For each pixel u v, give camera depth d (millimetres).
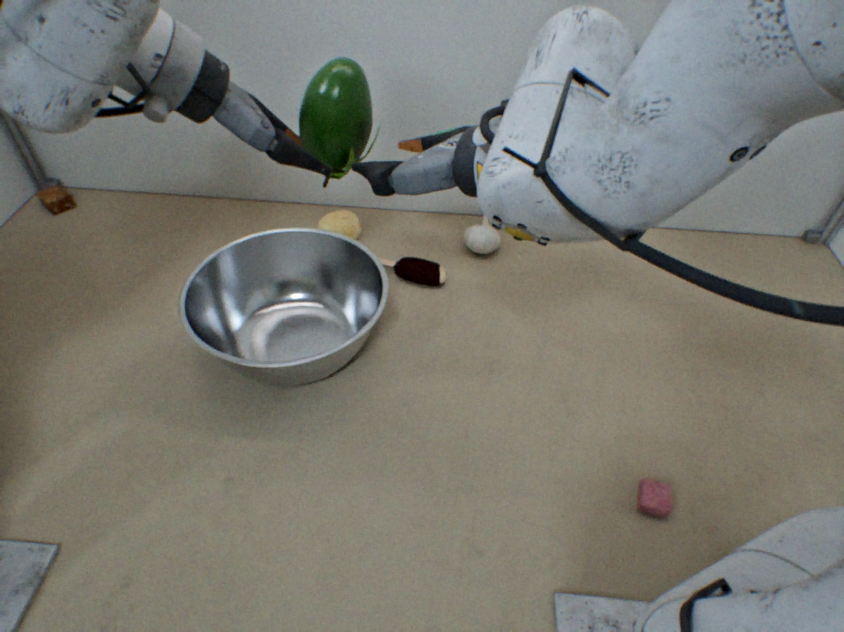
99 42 367
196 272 735
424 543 597
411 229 984
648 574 580
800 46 191
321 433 689
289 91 881
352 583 566
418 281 869
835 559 270
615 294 878
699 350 799
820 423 716
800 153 884
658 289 889
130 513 612
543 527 612
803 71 196
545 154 283
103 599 551
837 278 918
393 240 961
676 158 247
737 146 244
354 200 1017
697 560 591
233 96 510
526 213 319
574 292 879
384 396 730
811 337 823
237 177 1003
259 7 796
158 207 1012
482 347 794
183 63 471
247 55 846
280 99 891
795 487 653
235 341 780
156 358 766
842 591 179
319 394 730
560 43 331
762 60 203
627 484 650
